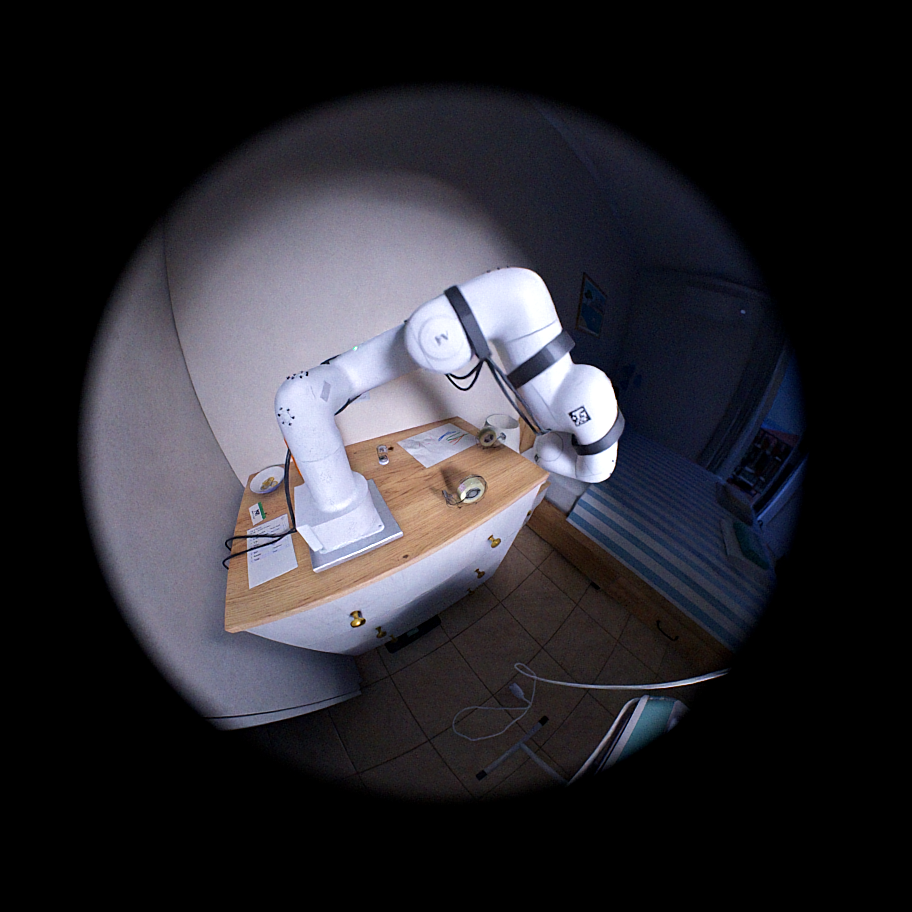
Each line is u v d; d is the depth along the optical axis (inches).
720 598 10.25
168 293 5.65
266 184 5.76
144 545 3.46
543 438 10.56
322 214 10.23
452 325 6.16
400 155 9.10
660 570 20.71
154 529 4.48
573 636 25.48
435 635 28.32
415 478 19.39
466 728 13.84
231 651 5.43
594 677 17.50
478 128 8.52
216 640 4.96
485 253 20.88
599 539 31.53
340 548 11.76
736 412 35.79
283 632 8.79
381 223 13.40
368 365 11.53
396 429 27.51
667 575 19.45
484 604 33.73
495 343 7.67
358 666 21.77
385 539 12.82
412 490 17.96
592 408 6.50
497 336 7.10
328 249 12.56
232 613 6.40
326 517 10.65
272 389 16.10
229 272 8.61
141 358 4.47
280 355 15.18
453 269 20.21
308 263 12.35
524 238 22.12
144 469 4.73
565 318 37.70
